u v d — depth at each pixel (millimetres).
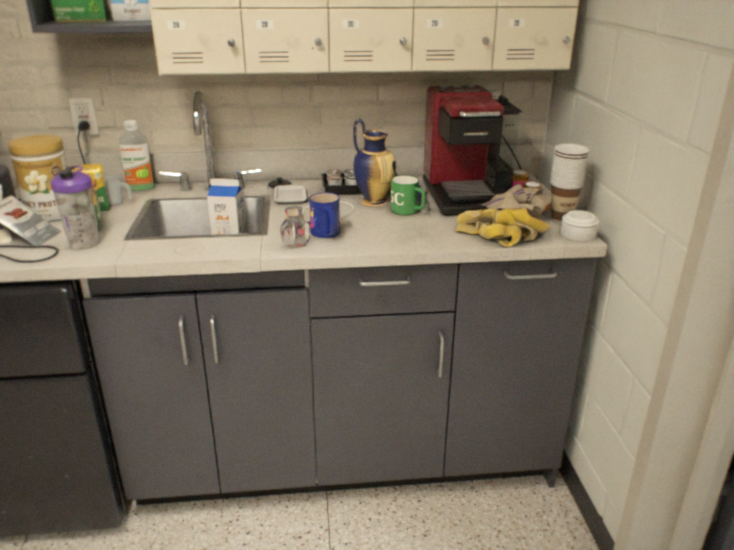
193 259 1598
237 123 2084
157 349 1727
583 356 1977
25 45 1917
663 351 1504
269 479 1970
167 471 1915
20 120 2009
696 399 1523
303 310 1721
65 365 1662
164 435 1855
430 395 1892
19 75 1952
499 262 1719
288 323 1734
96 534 1961
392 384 1860
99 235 1730
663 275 1515
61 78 1967
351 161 2157
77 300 1656
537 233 1723
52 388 1689
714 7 1288
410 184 1829
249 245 1676
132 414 1811
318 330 1753
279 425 1882
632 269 1656
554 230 1775
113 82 1992
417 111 2126
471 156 1979
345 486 2122
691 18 1364
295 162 2138
